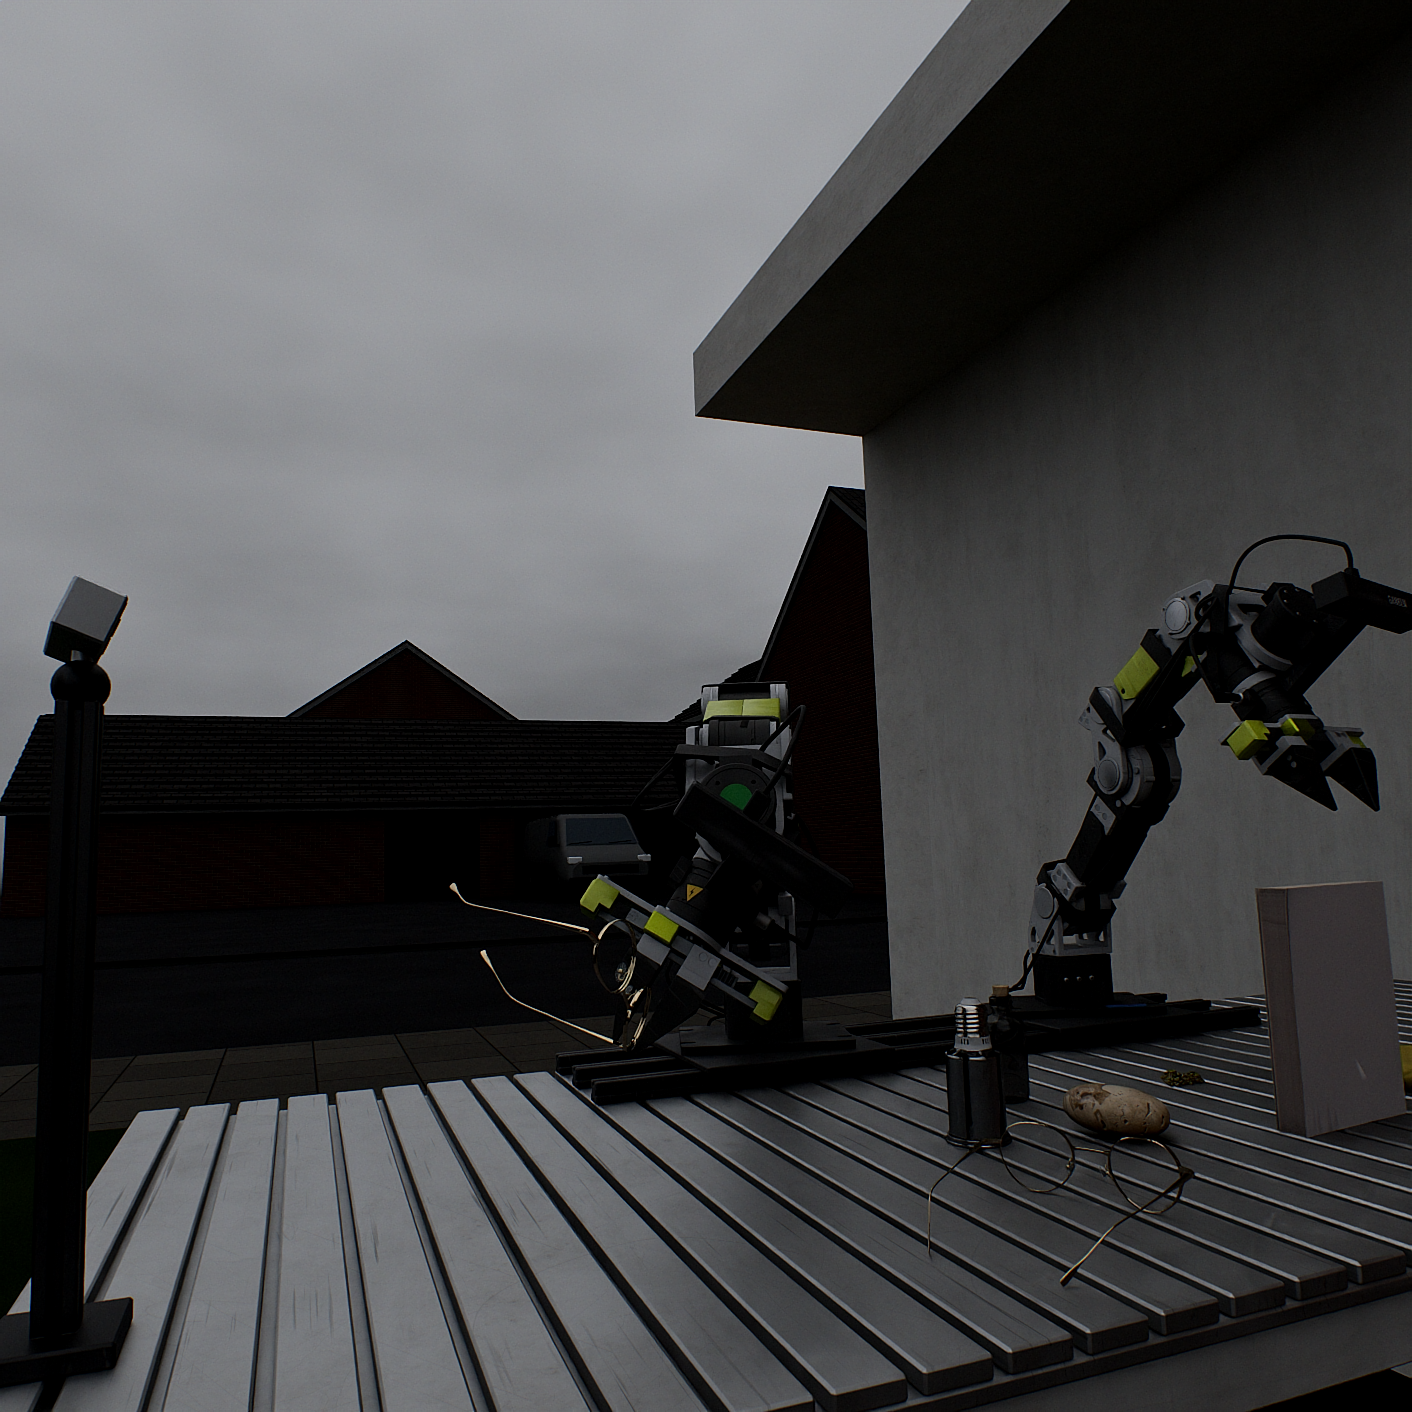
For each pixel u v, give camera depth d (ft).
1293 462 7.248
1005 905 10.130
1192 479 8.080
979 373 10.666
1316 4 6.289
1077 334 9.315
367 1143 2.923
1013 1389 1.606
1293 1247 1.964
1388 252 6.614
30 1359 1.594
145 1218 2.340
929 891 11.350
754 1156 2.688
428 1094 3.637
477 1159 2.738
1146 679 3.770
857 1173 2.519
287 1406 1.508
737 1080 3.460
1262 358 7.496
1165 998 4.723
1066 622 9.395
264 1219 2.316
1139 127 7.376
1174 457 8.252
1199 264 8.040
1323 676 7.009
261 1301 1.903
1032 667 9.821
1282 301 7.344
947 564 11.143
